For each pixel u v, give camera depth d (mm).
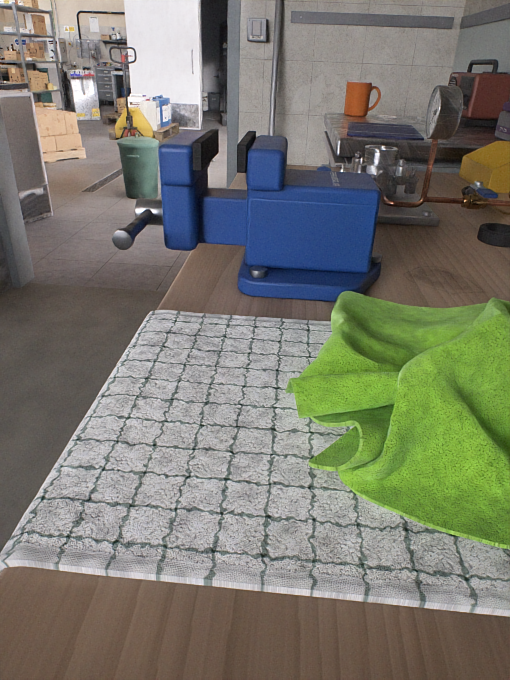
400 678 176
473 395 266
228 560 209
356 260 464
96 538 216
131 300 2542
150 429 281
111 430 278
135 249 3218
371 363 315
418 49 1967
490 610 196
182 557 210
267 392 317
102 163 5745
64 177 5018
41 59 7822
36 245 3215
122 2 11493
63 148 5745
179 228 465
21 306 2436
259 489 245
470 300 468
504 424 274
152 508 232
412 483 247
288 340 377
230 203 467
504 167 869
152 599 198
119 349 2113
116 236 418
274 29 1929
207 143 445
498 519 230
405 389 246
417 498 240
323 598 201
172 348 360
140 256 3108
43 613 191
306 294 450
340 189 436
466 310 430
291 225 453
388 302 444
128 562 207
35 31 7874
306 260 468
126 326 2295
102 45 11955
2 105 3173
